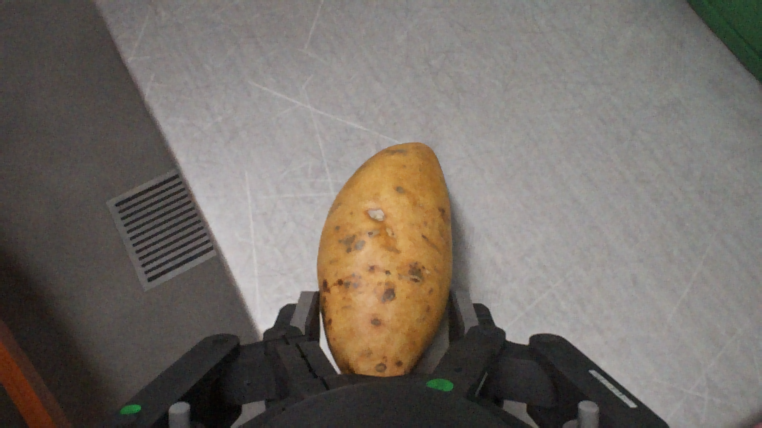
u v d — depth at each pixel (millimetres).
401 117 353
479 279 319
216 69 370
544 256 321
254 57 371
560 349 209
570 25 366
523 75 357
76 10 1486
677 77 351
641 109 346
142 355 1211
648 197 329
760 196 326
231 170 348
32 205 1328
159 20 383
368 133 351
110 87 1414
